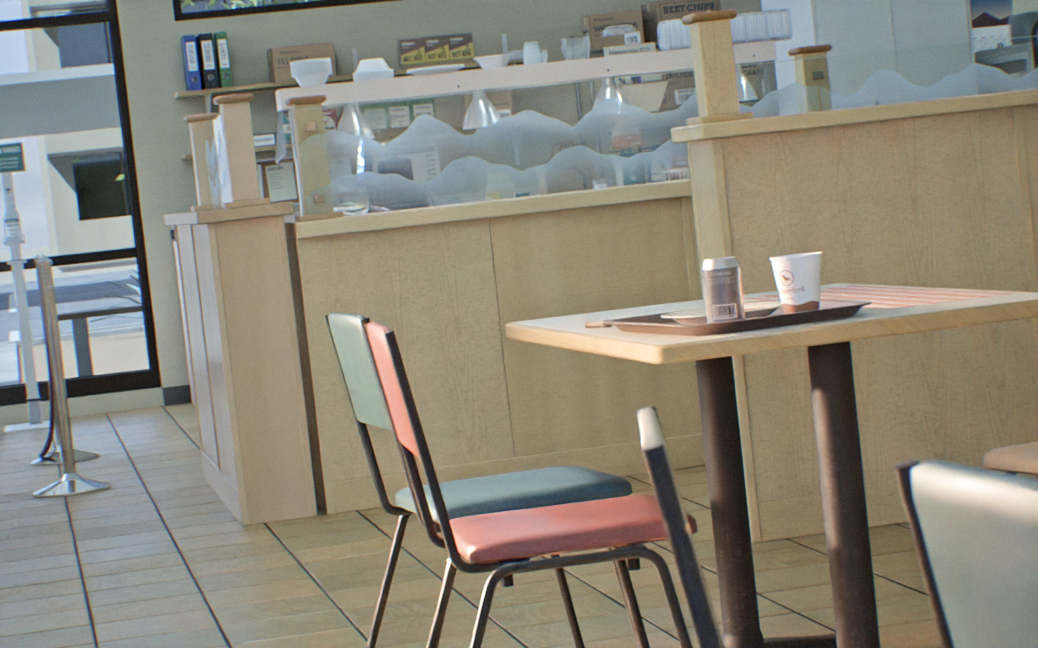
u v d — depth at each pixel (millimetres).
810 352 4593
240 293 8560
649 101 10766
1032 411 7153
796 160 6991
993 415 7131
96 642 6540
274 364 8592
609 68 10357
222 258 8544
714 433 5289
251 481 8594
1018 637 1751
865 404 7059
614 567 4980
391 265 8658
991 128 7094
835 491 4591
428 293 8686
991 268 7112
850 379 4589
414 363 8687
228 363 8560
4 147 13865
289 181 14407
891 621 5665
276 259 8578
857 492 4594
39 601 7351
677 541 2159
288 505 8621
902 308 4566
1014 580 1728
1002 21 15178
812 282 4475
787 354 7010
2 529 9225
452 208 8648
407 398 4344
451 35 14360
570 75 10328
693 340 4326
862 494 4604
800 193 6997
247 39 14339
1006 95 7055
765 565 6611
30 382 13952
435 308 8693
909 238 7062
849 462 4585
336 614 6566
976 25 15148
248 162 8584
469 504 4938
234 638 6365
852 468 4588
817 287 4486
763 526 7010
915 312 4428
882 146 7036
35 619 7020
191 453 11348
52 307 10188
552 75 10314
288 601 6861
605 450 8819
